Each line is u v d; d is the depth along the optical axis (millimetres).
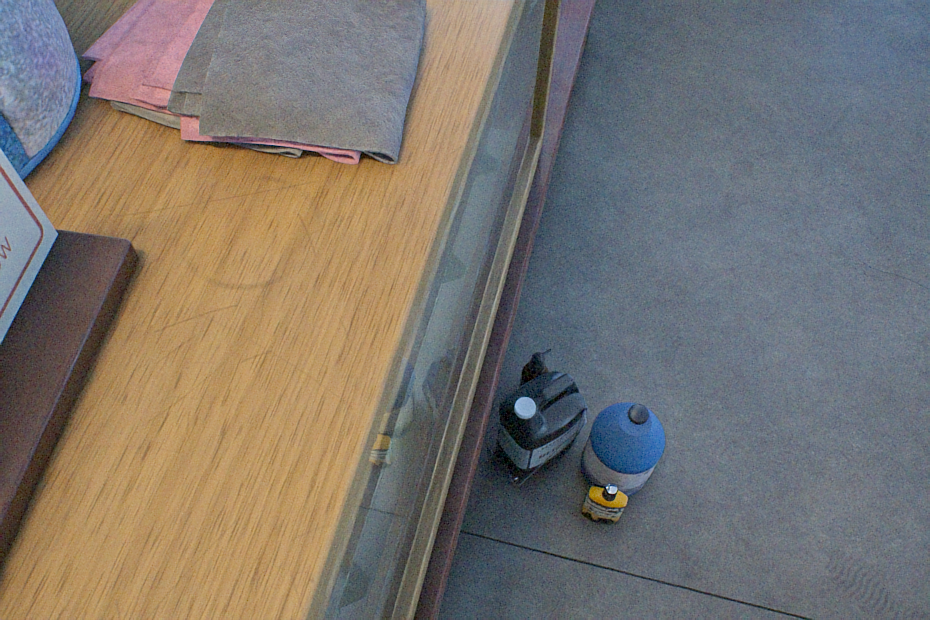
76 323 345
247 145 417
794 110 2394
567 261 2105
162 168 411
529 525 1745
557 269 2092
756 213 2192
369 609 694
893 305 2044
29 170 404
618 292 2057
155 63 424
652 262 2106
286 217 396
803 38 2557
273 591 304
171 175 409
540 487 1789
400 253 385
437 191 405
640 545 1725
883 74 2476
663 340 1985
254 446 334
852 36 2564
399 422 821
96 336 351
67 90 415
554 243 2135
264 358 355
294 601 302
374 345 359
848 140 2334
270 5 435
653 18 2600
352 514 522
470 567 1698
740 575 1694
